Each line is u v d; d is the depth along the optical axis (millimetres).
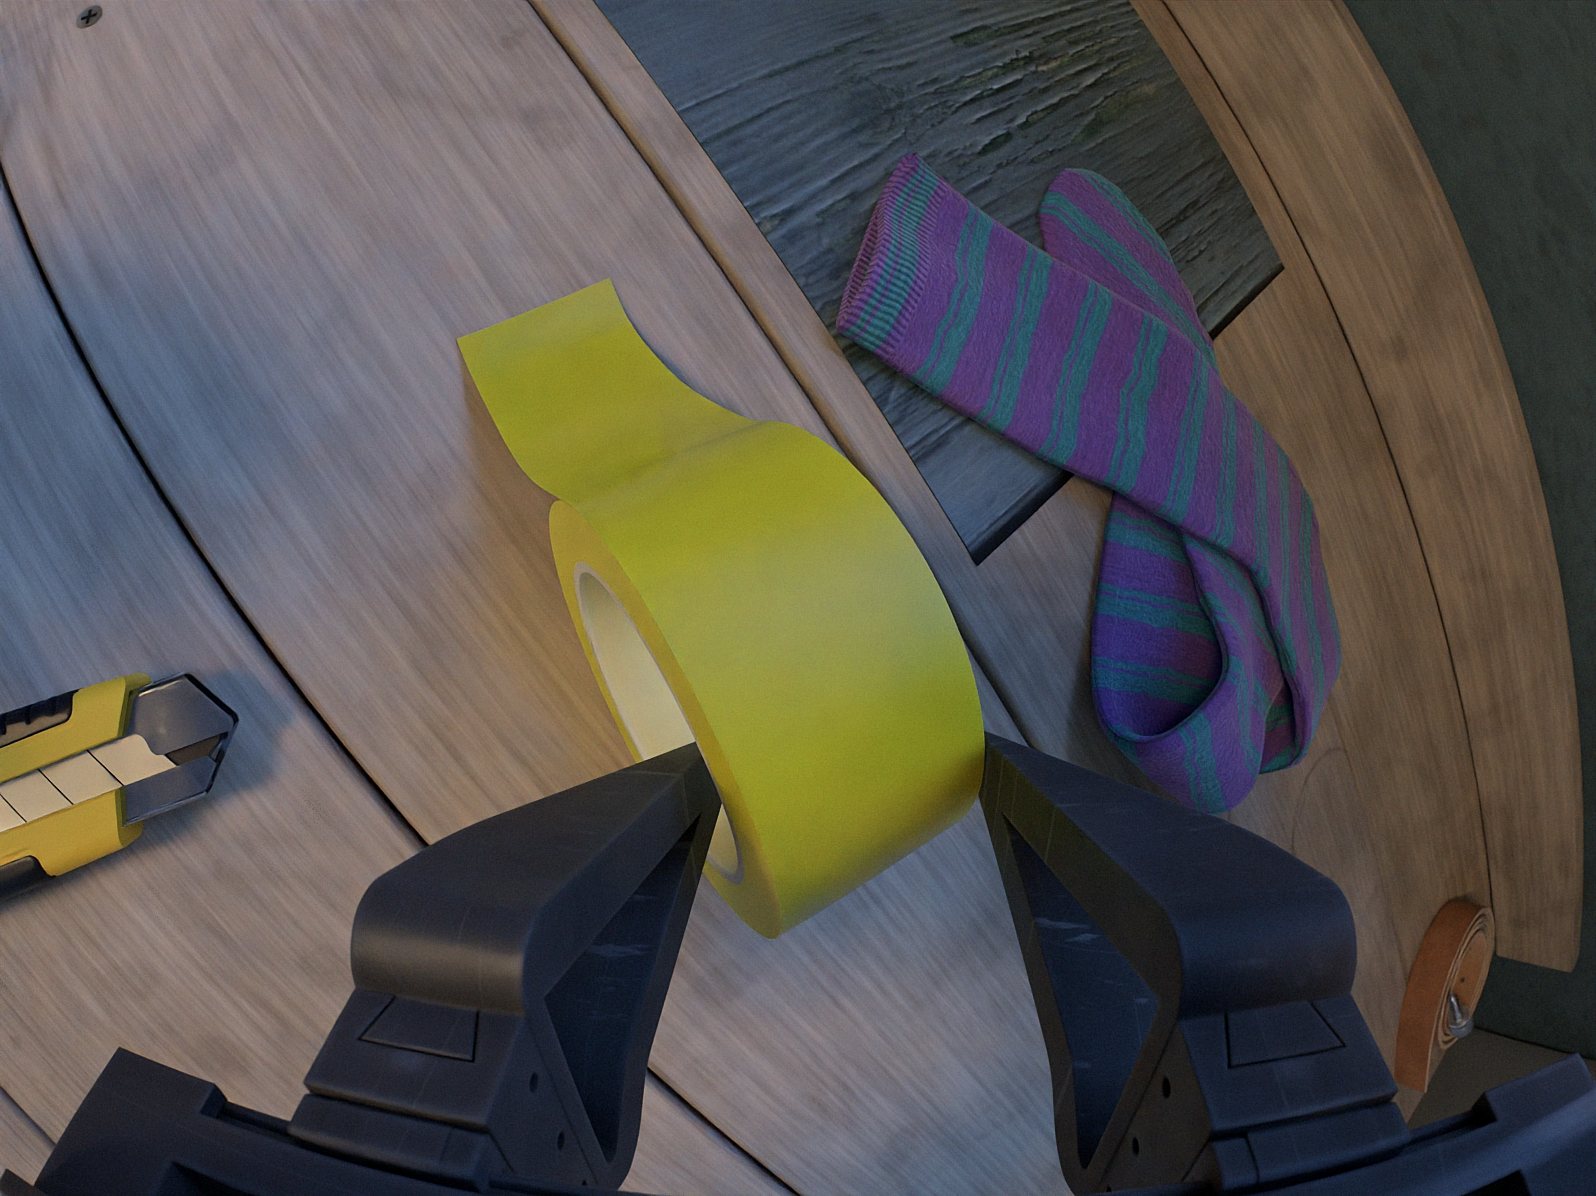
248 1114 58
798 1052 213
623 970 105
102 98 136
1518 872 404
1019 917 115
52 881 136
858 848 124
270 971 158
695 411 166
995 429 236
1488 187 243
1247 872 72
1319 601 296
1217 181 295
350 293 168
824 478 128
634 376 182
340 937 165
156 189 146
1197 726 230
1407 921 370
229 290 155
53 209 134
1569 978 416
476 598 181
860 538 123
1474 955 392
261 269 158
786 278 213
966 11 242
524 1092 66
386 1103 58
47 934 134
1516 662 343
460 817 178
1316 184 295
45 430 137
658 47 197
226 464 157
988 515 238
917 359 220
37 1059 128
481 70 178
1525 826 384
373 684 171
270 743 160
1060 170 256
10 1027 125
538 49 184
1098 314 245
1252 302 301
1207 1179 52
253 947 156
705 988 202
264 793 159
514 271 184
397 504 173
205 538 155
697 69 202
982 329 228
